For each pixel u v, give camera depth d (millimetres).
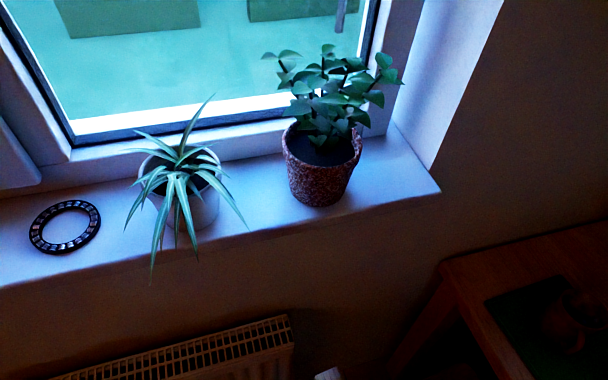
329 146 481
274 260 710
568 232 979
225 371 773
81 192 568
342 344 1218
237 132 596
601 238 972
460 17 500
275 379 922
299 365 1252
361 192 594
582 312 784
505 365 759
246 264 692
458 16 503
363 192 594
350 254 780
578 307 787
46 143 505
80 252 504
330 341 1161
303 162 496
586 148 731
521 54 499
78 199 560
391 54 558
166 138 579
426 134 624
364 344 1288
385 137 681
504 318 815
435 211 747
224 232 534
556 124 642
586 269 911
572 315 806
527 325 807
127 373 735
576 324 719
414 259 889
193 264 642
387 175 620
